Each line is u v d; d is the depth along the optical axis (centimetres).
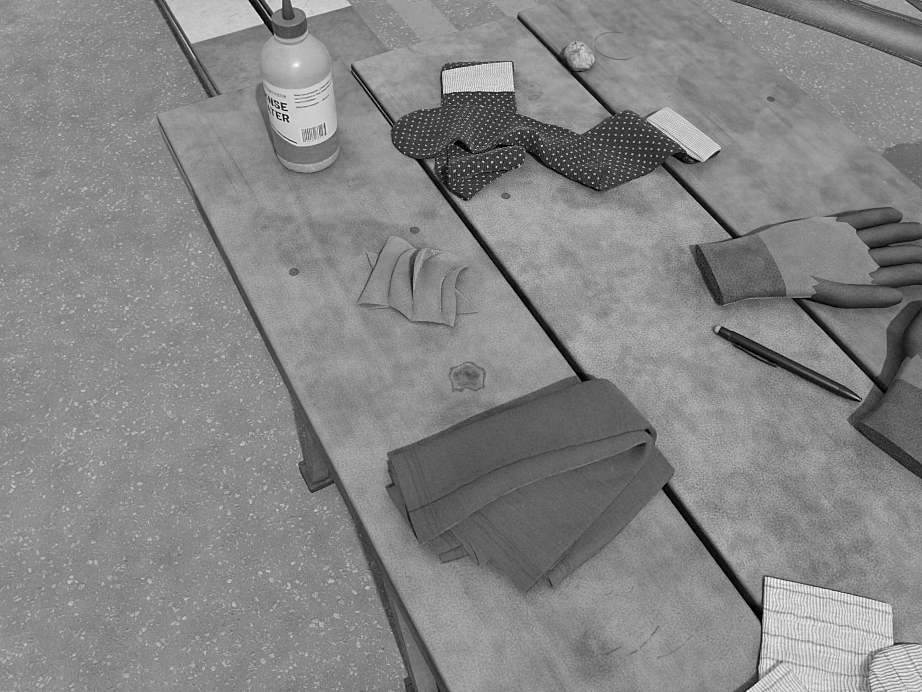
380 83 99.4
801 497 68.8
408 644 121.5
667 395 74.4
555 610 62.8
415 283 78.2
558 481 66.2
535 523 64.5
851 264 80.5
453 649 60.9
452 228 85.7
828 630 62.0
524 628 61.9
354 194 88.2
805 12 253.6
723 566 66.2
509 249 84.2
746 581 64.5
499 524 64.3
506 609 62.7
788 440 72.0
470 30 106.2
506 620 62.2
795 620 62.4
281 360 75.7
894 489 69.5
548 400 70.5
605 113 97.2
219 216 85.8
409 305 78.4
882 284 80.3
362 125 94.8
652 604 63.2
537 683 59.6
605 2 110.7
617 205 88.3
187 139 92.7
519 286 81.7
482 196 88.6
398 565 64.5
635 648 61.2
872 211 85.0
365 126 94.7
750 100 99.3
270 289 80.3
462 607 62.7
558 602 63.1
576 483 66.3
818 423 73.1
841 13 253.9
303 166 88.8
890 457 71.3
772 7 254.5
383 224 85.8
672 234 86.1
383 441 70.9
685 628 62.2
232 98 97.1
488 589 63.6
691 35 106.8
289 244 83.8
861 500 68.8
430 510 64.6
